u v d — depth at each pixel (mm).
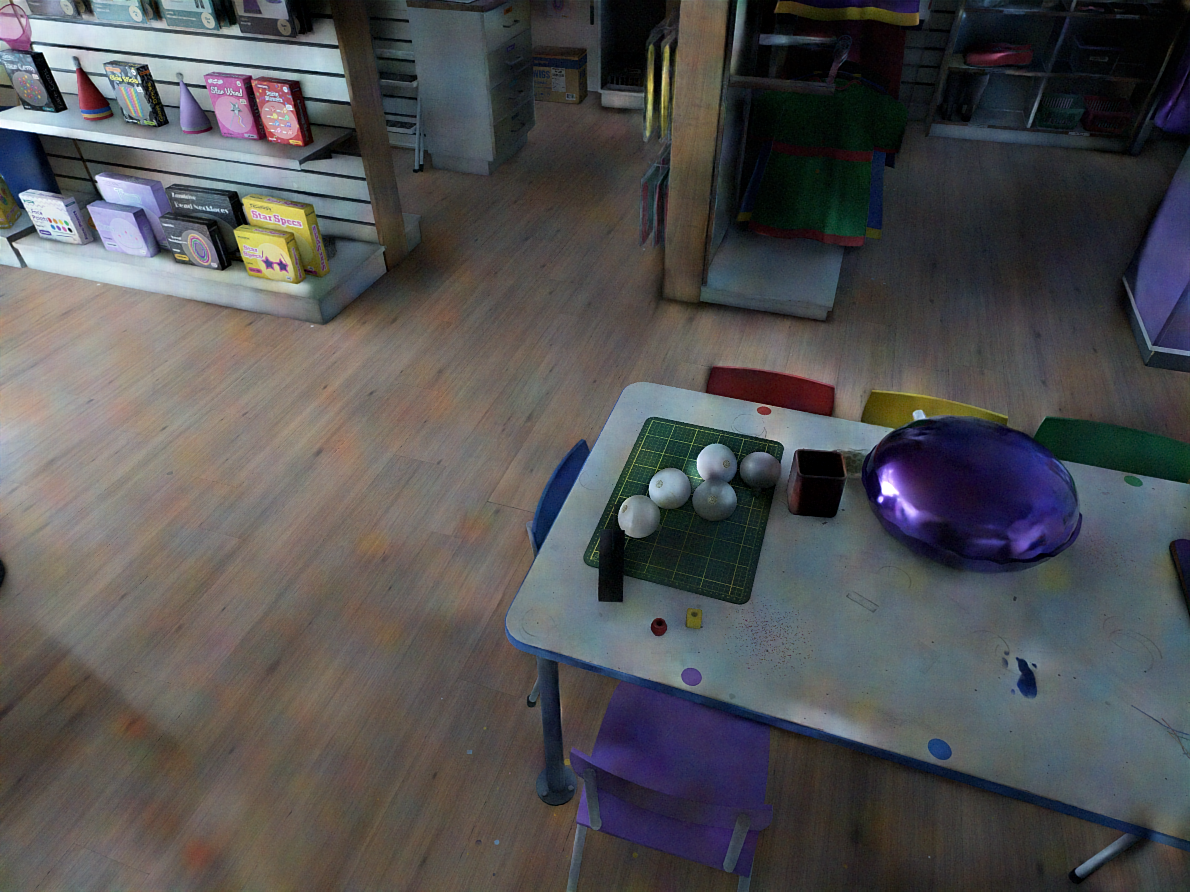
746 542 1382
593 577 1326
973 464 1239
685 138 2817
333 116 3064
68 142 3617
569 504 1464
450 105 4140
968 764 1067
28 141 3479
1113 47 4221
